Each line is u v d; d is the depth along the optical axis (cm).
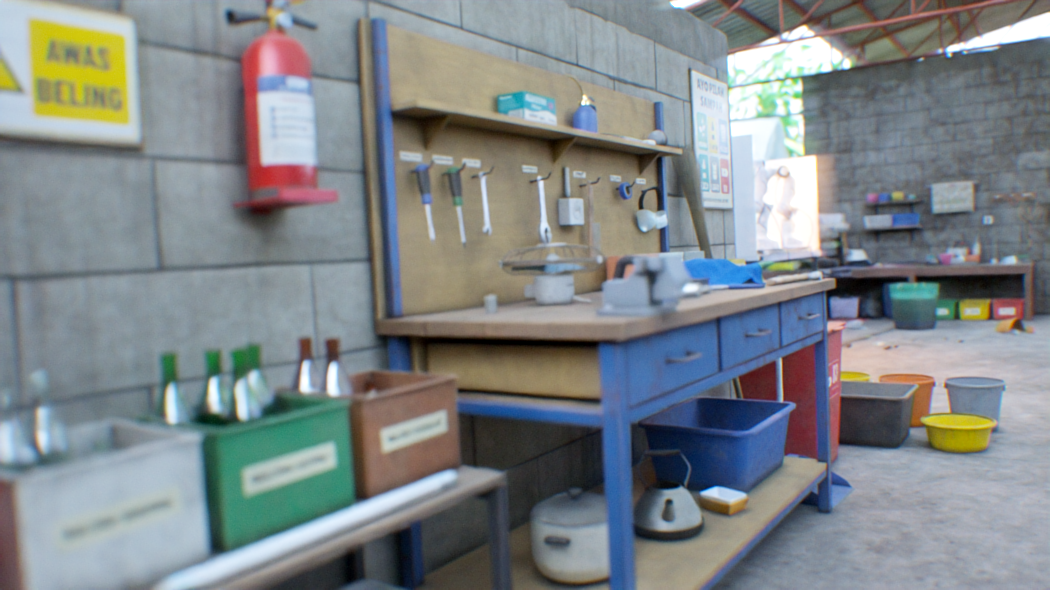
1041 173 883.6
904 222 970.5
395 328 183.5
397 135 192.3
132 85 139.0
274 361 165.2
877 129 985.5
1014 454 337.5
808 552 244.7
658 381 167.0
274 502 121.7
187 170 149.1
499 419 228.0
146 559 104.5
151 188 143.1
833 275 958.2
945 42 1304.2
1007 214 906.9
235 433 116.4
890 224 977.3
